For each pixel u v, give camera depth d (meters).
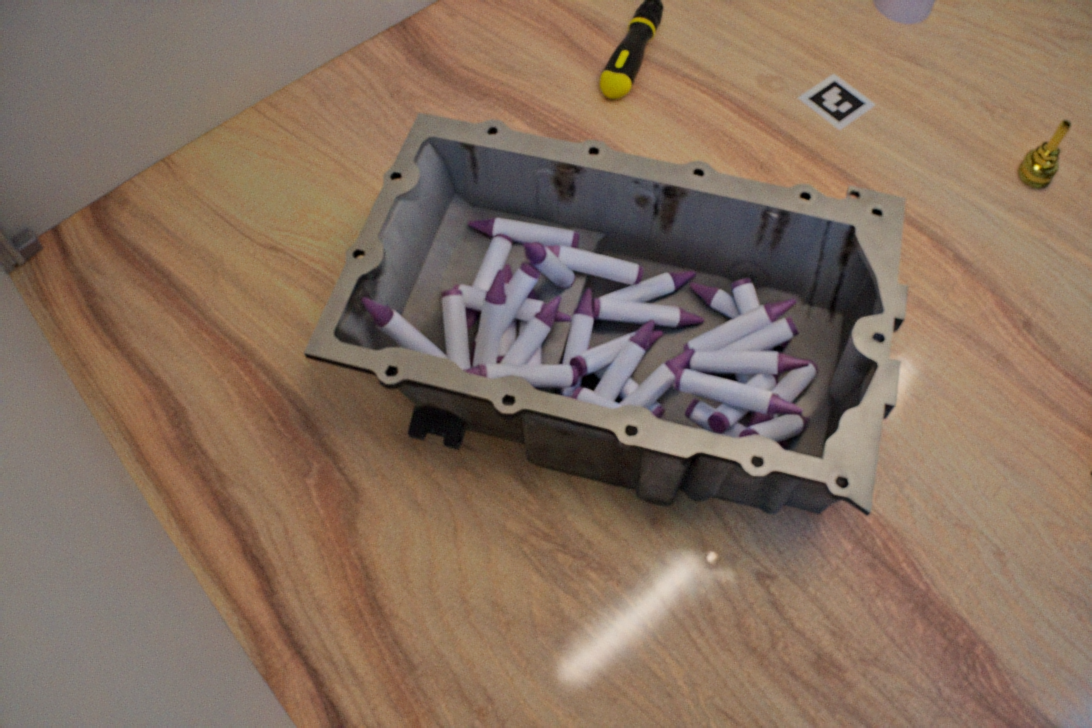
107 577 0.418
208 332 0.758
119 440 0.710
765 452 0.581
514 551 0.664
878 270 0.648
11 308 0.681
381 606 0.645
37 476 0.421
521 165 0.717
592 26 0.929
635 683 0.617
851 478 0.572
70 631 0.314
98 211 0.824
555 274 0.698
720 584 0.649
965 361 0.733
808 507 0.662
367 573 0.657
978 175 0.828
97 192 0.825
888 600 0.640
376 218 0.677
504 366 0.657
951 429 0.704
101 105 0.764
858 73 0.893
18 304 0.731
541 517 0.676
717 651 0.626
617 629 0.635
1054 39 0.921
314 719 0.608
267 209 0.820
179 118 0.833
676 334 0.743
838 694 0.610
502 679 0.620
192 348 0.750
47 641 0.285
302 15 0.846
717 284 0.766
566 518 0.675
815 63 0.900
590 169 0.698
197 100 0.832
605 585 0.650
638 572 0.655
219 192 0.831
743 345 0.699
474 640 0.633
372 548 0.666
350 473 0.695
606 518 0.675
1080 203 0.812
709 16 0.935
